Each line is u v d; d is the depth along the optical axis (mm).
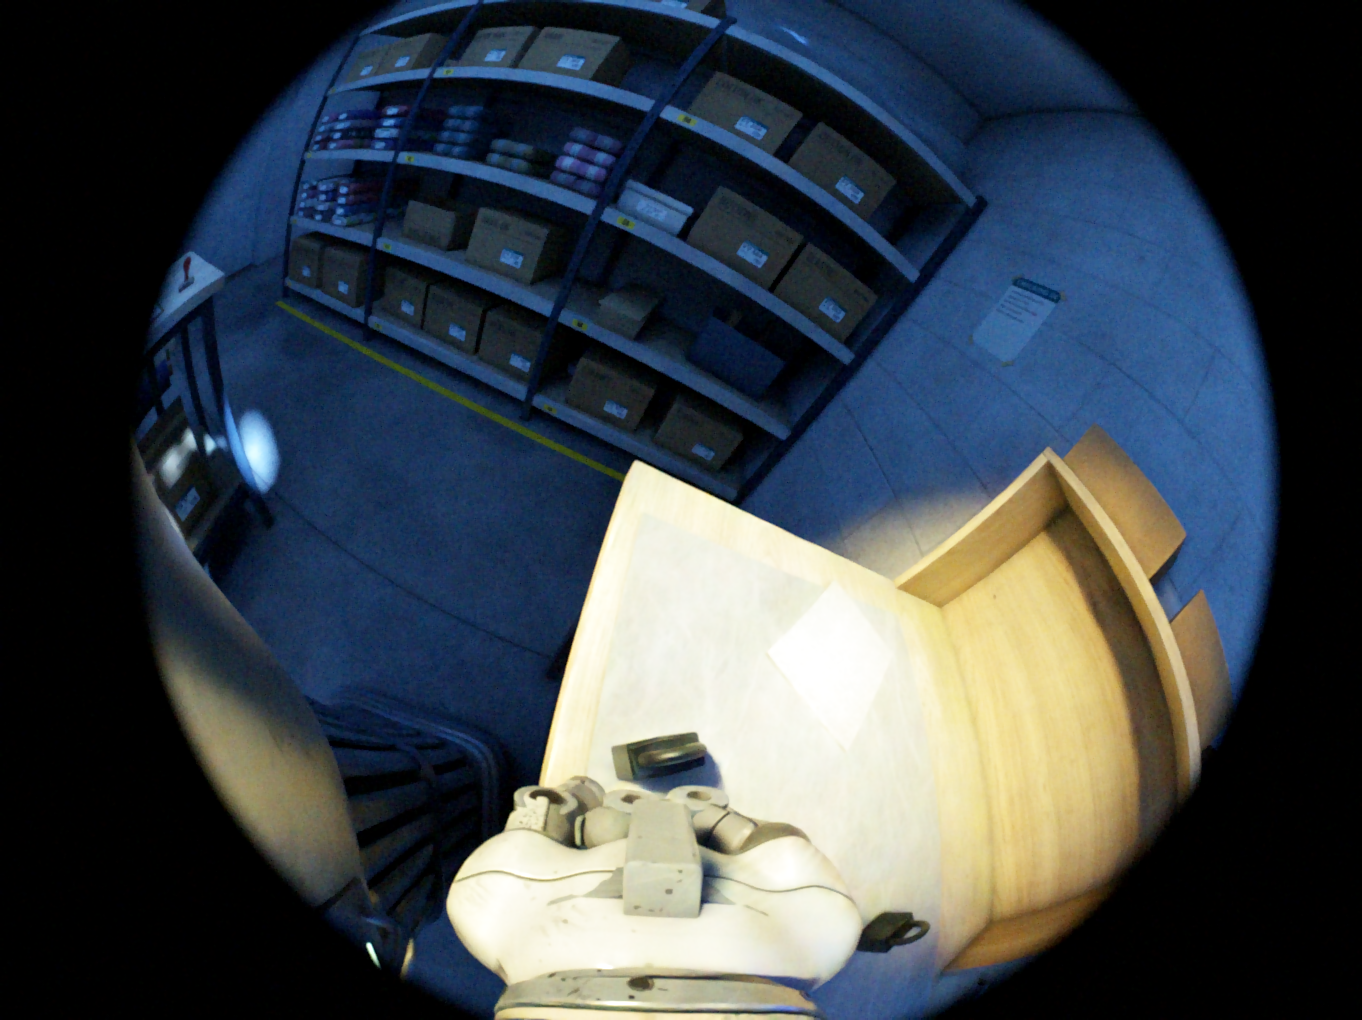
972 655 509
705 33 568
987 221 801
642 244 1580
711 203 1050
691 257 1132
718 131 810
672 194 1400
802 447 1552
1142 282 242
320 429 878
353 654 596
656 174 1297
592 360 1491
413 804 174
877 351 1279
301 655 461
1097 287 387
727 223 1099
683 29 564
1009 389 652
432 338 1385
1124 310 316
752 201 1407
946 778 313
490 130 866
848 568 538
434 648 783
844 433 1292
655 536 373
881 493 986
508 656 911
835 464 1268
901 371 1097
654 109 749
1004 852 195
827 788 250
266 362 738
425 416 1277
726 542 430
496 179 879
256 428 618
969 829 248
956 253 954
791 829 72
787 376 1993
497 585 1043
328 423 919
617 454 1827
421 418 1257
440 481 1147
